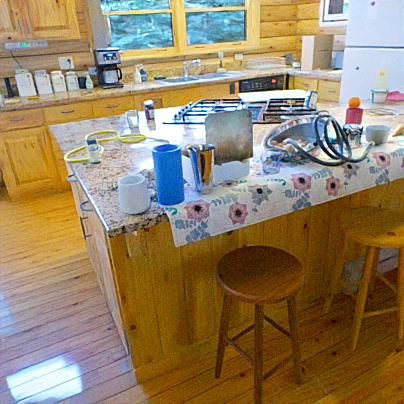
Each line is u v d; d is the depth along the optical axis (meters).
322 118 1.498
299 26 4.754
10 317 2.057
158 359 1.631
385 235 1.499
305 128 1.588
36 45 3.342
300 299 1.934
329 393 1.528
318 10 4.413
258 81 4.123
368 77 3.124
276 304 1.872
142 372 1.597
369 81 3.125
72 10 3.312
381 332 1.808
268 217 1.233
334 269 1.807
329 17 3.734
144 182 1.084
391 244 1.460
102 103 3.459
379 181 1.447
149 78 4.148
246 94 3.350
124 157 1.614
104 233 1.331
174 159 1.081
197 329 1.673
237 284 1.268
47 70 3.687
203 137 1.839
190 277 1.537
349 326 1.855
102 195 1.247
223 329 1.479
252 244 1.633
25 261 2.567
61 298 2.183
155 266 1.433
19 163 3.323
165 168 1.085
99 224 1.363
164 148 1.142
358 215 1.665
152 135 1.929
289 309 1.393
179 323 1.607
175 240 1.095
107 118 2.381
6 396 1.601
